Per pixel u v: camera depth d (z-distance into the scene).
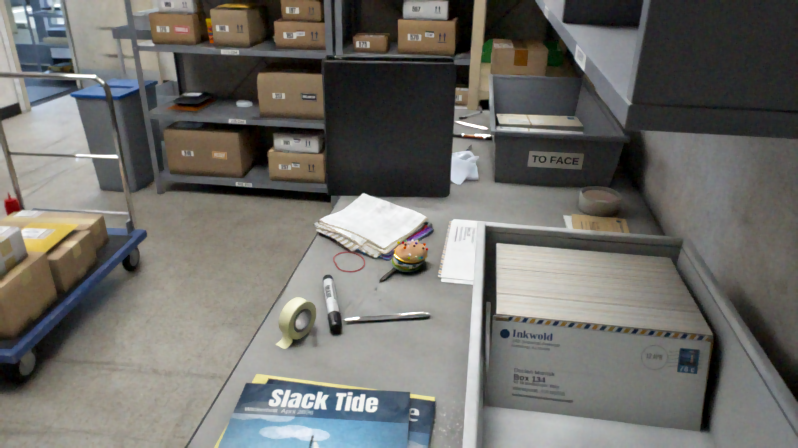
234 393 0.711
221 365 2.102
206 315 2.381
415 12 2.948
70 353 2.152
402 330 0.831
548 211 1.208
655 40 0.248
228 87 3.643
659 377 0.659
